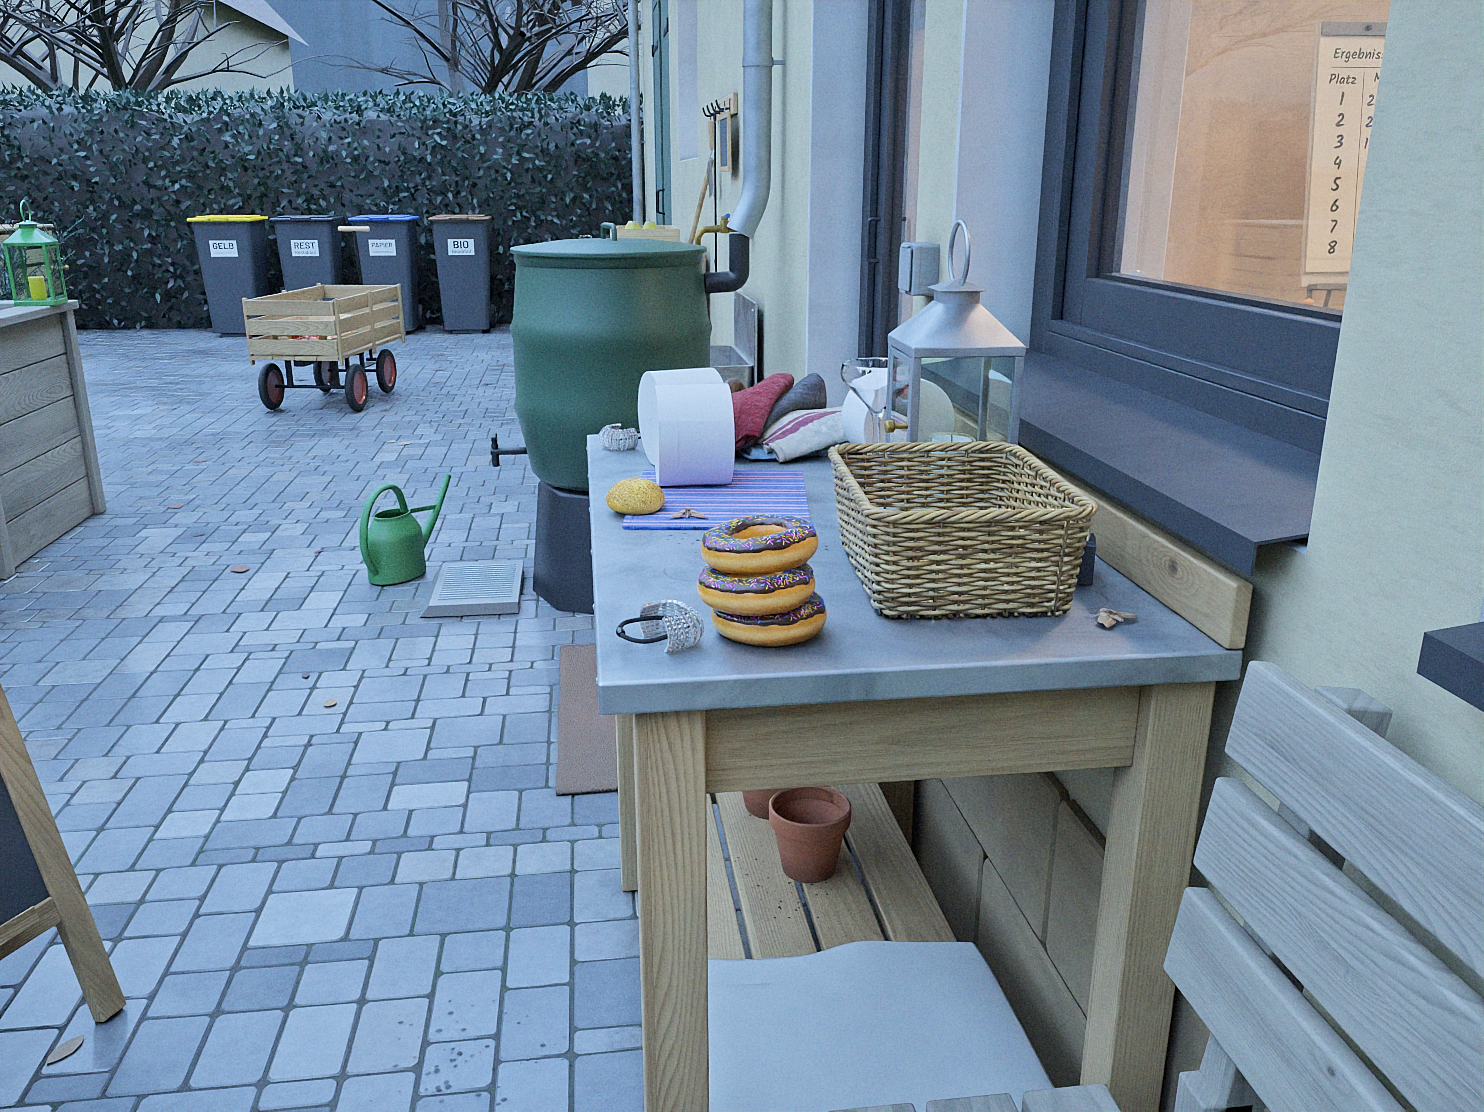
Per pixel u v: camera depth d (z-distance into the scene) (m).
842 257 3.038
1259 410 1.271
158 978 1.848
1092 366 1.683
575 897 2.058
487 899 2.052
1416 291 0.828
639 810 1.020
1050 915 1.503
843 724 1.044
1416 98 0.821
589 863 2.161
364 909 2.025
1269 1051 0.839
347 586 3.643
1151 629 1.073
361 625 3.321
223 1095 1.612
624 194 10.121
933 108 1.921
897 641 1.045
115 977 1.769
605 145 10.108
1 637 3.231
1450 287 0.796
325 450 5.485
